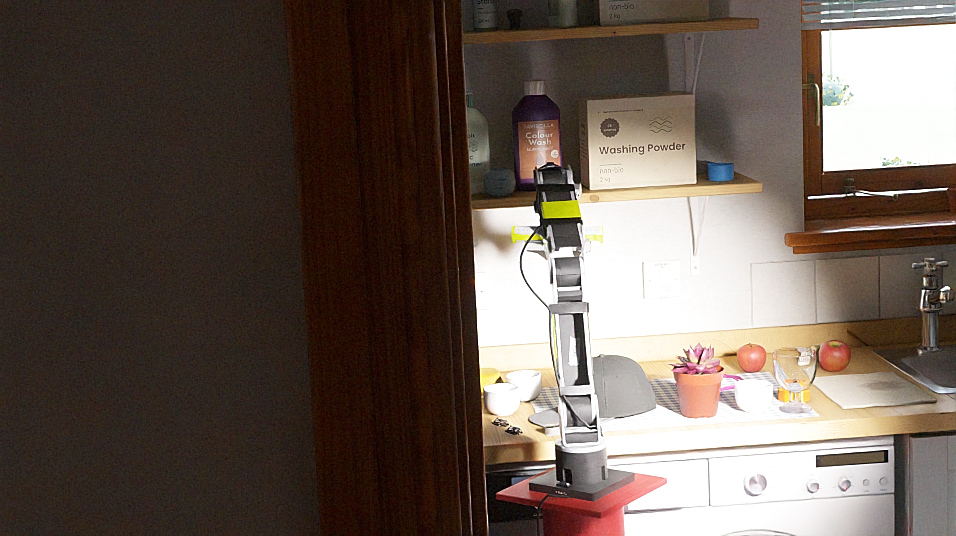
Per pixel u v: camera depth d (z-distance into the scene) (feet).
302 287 2.558
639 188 11.288
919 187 12.833
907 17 12.052
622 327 12.165
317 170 2.464
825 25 11.985
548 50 11.775
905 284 12.279
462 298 2.711
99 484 2.580
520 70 11.781
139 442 2.575
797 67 11.959
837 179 12.762
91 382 2.552
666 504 10.333
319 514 2.564
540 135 11.370
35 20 2.454
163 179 2.510
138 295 2.536
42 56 2.464
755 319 12.219
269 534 2.619
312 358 2.513
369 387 2.530
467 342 2.724
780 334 12.213
